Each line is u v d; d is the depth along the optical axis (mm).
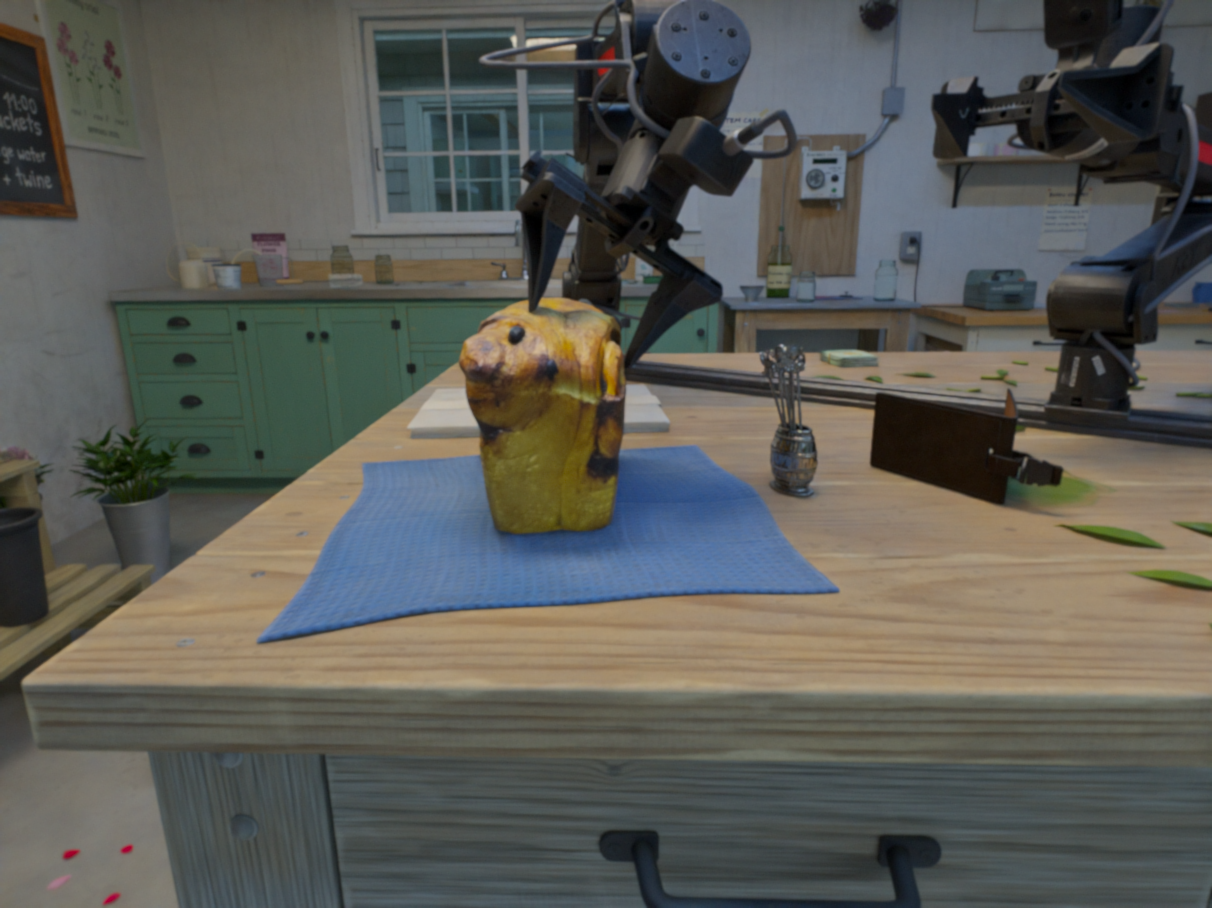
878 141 3394
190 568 453
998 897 390
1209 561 446
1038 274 3523
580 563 450
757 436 740
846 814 379
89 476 2268
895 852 375
